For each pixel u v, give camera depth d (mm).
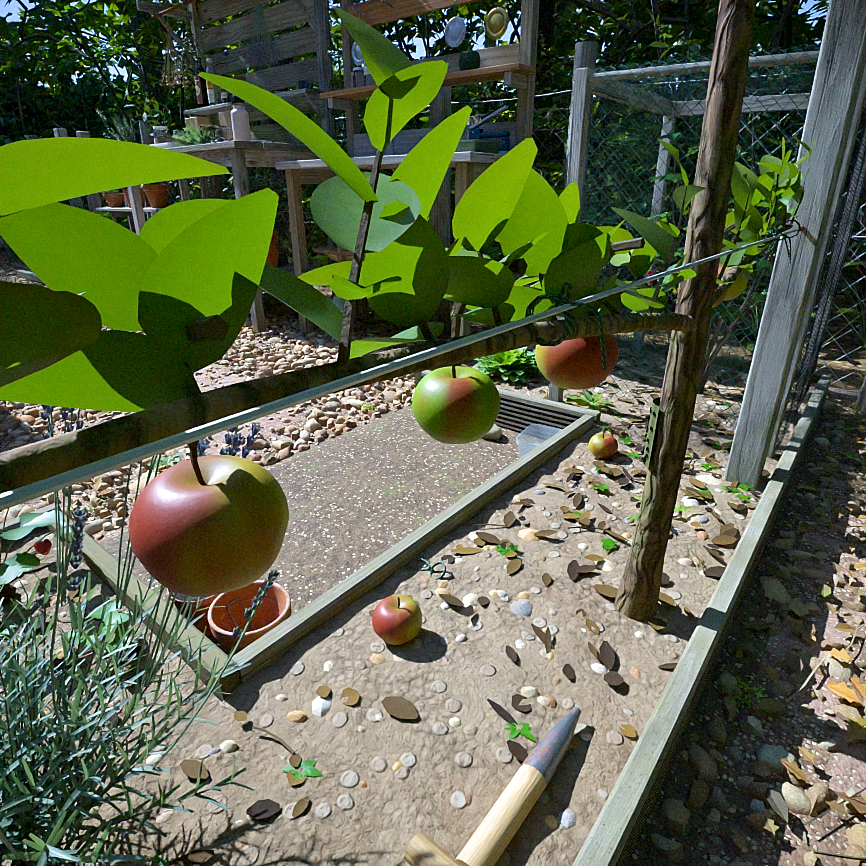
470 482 1262
